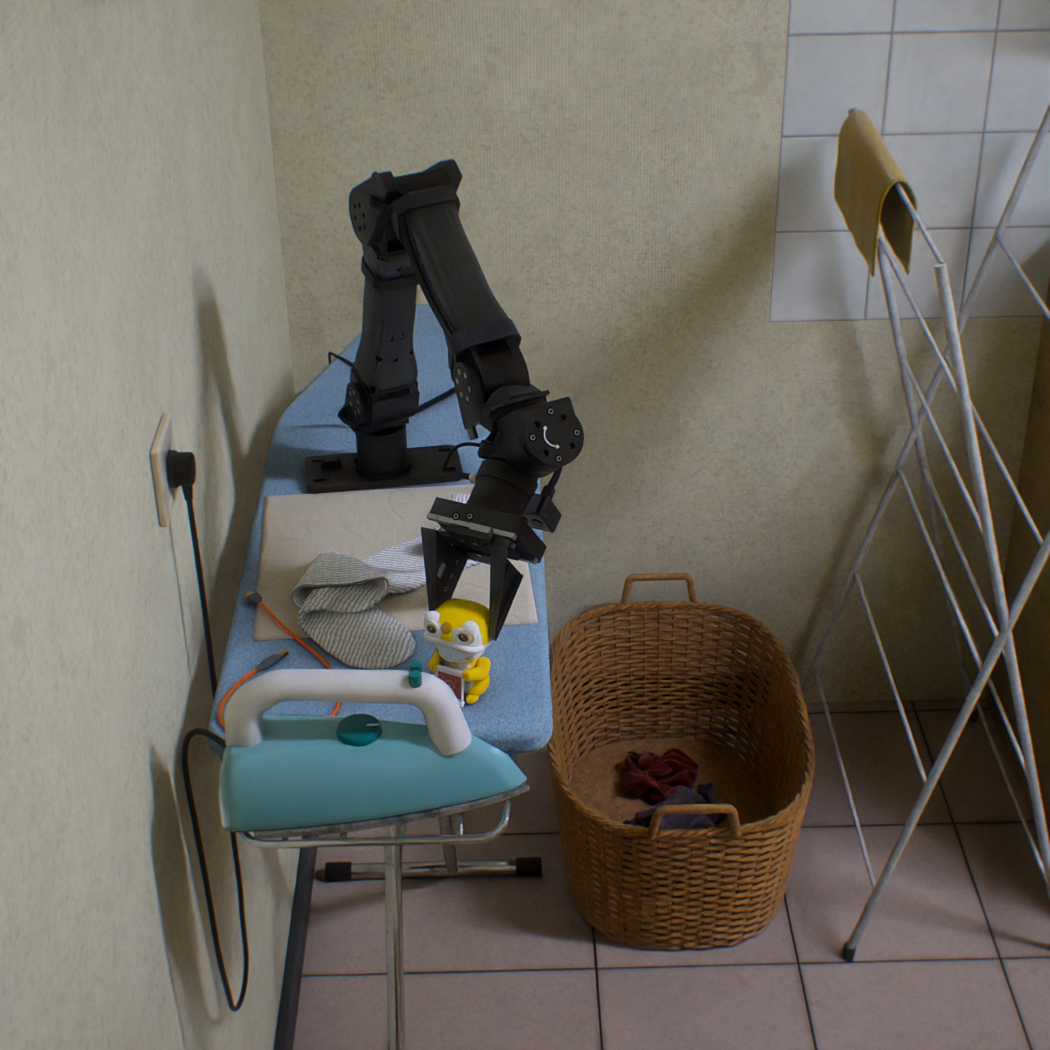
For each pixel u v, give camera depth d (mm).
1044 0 2478
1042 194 2631
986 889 2715
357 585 1883
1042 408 2750
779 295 2709
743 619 2892
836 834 2828
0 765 1143
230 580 2097
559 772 2552
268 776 1570
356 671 1569
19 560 1198
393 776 1587
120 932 1476
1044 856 2493
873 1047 2450
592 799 2896
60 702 1298
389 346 1969
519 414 1649
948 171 2609
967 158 2599
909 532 2942
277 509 2054
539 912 2686
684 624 2941
